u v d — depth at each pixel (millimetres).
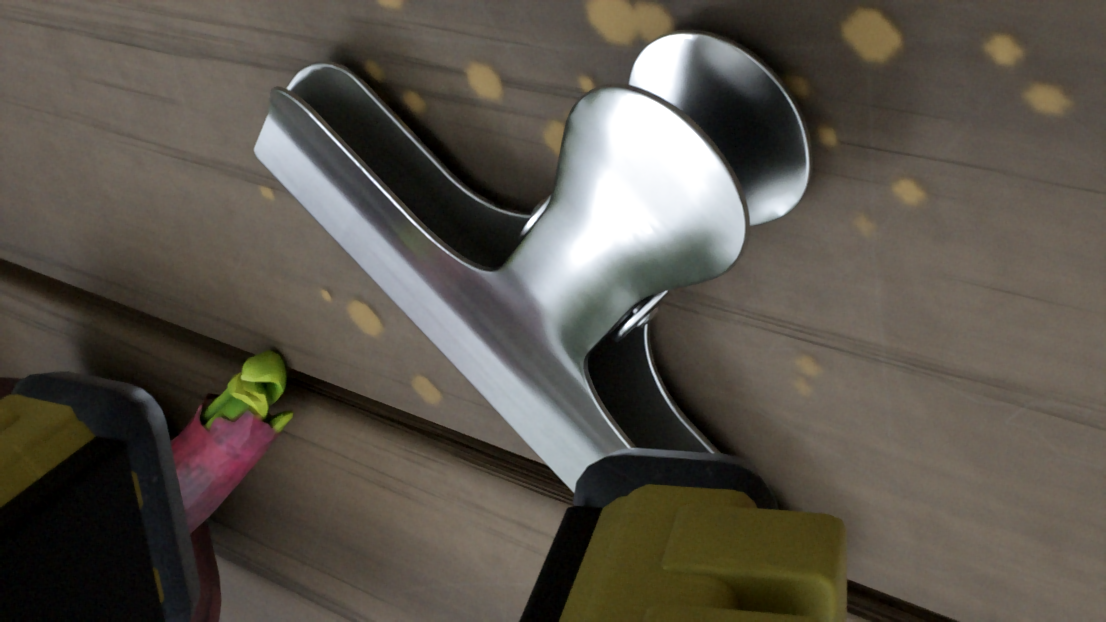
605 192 147
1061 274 136
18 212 268
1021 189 133
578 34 157
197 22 199
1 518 114
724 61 142
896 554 171
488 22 164
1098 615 156
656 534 104
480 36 166
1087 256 133
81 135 237
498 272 167
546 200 160
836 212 148
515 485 217
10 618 114
